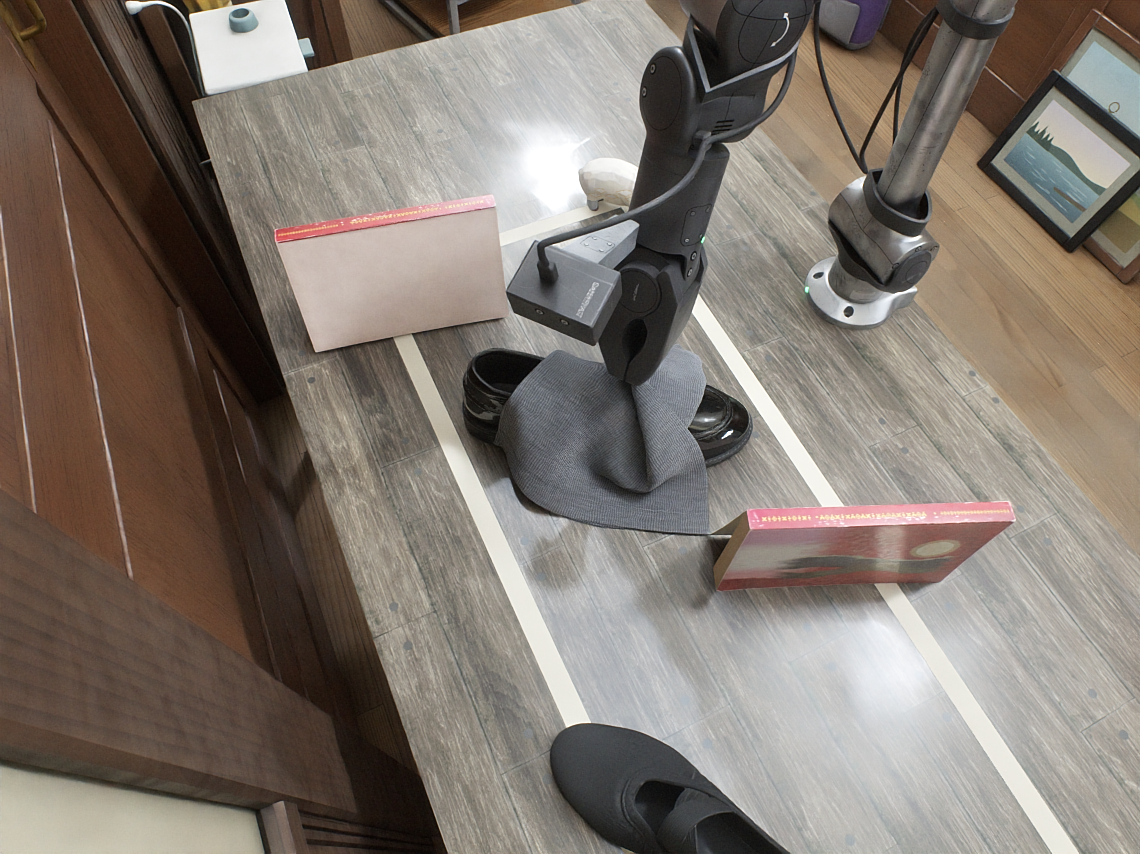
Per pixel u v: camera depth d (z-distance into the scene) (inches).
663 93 20.41
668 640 26.63
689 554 28.30
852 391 32.30
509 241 36.11
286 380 31.71
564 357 28.43
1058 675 26.36
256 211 36.68
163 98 57.33
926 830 23.74
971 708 25.70
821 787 24.32
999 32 22.68
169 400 36.85
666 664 26.20
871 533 23.67
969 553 25.65
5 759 9.74
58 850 10.40
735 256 36.09
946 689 26.01
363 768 30.94
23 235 25.37
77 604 12.29
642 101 21.45
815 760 24.73
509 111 41.06
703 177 21.66
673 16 98.31
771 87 91.25
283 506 58.12
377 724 52.99
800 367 32.86
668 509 29.09
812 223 37.39
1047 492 30.08
